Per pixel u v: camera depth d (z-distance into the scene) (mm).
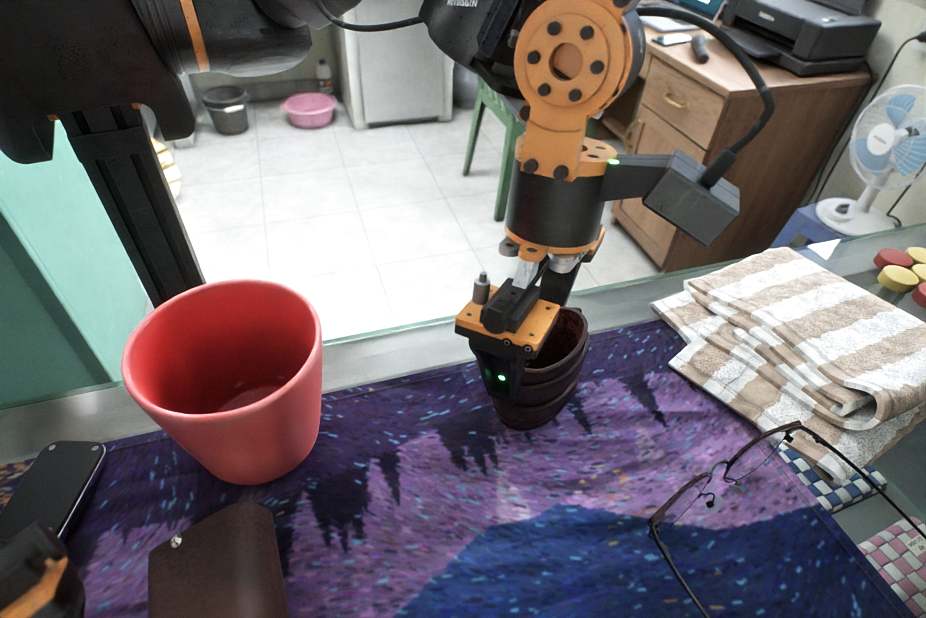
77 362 1399
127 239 565
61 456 331
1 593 160
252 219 2264
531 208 292
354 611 286
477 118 2363
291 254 2101
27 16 396
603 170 280
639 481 348
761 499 343
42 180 1285
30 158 454
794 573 309
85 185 1536
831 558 317
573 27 235
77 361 1397
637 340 442
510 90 302
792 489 349
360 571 301
